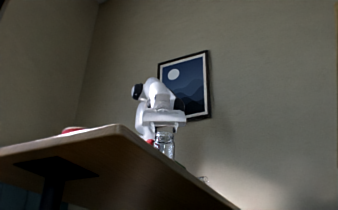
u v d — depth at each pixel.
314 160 1.567
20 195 1.788
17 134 2.016
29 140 2.098
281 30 2.040
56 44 2.538
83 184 1.133
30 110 2.158
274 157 1.672
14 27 2.157
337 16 0.614
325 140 1.587
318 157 1.564
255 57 2.035
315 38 1.893
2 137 1.905
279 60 1.940
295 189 1.545
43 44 2.399
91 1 3.141
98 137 0.742
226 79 2.059
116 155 0.845
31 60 2.253
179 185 1.102
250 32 2.153
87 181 1.094
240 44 2.143
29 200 1.841
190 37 2.400
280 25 2.063
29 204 1.832
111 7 3.131
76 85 2.676
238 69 2.053
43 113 2.265
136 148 0.794
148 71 2.434
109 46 2.826
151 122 1.293
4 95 1.979
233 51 2.143
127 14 2.938
